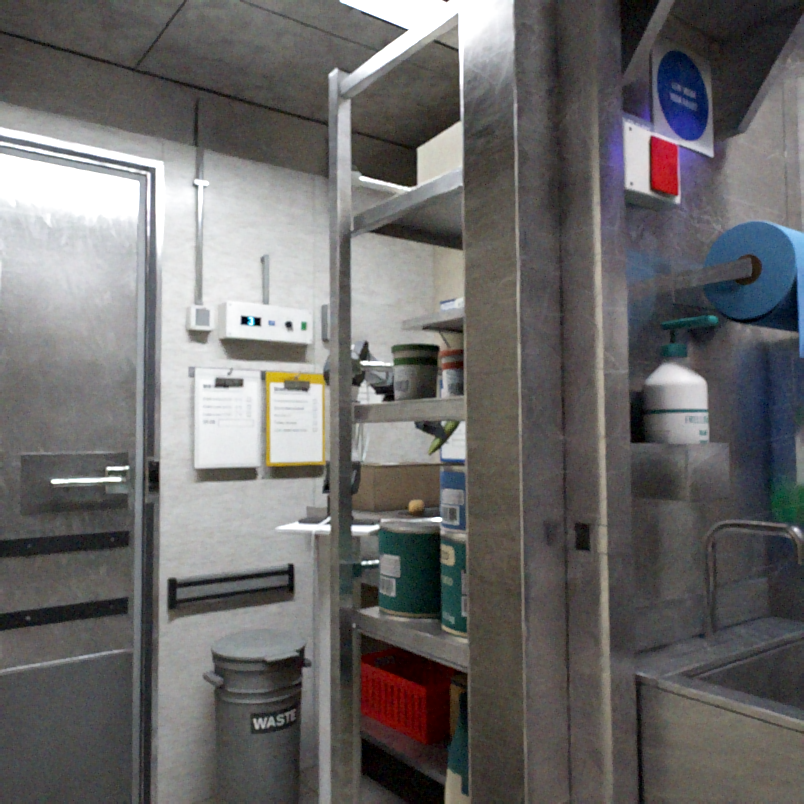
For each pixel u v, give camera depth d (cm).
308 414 259.9
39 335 213.2
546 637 87.7
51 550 211.8
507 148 89.8
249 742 214.2
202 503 239.2
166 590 231.1
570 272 90.8
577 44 90.8
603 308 86.9
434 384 127.8
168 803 228.5
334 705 127.9
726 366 113.5
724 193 115.5
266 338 247.7
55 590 212.6
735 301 100.1
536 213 90.0
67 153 218.3
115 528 223.1
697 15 109.3
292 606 256.5
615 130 89.8
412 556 120.9
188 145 242.8
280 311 251.2
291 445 255.3
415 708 226.9
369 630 125.7
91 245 222.8
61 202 218.4
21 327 210.5
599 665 85.9
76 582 216.0
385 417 123.5
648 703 86.4
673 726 83.8
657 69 105.8
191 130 243.3
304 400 259.2
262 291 255.3
